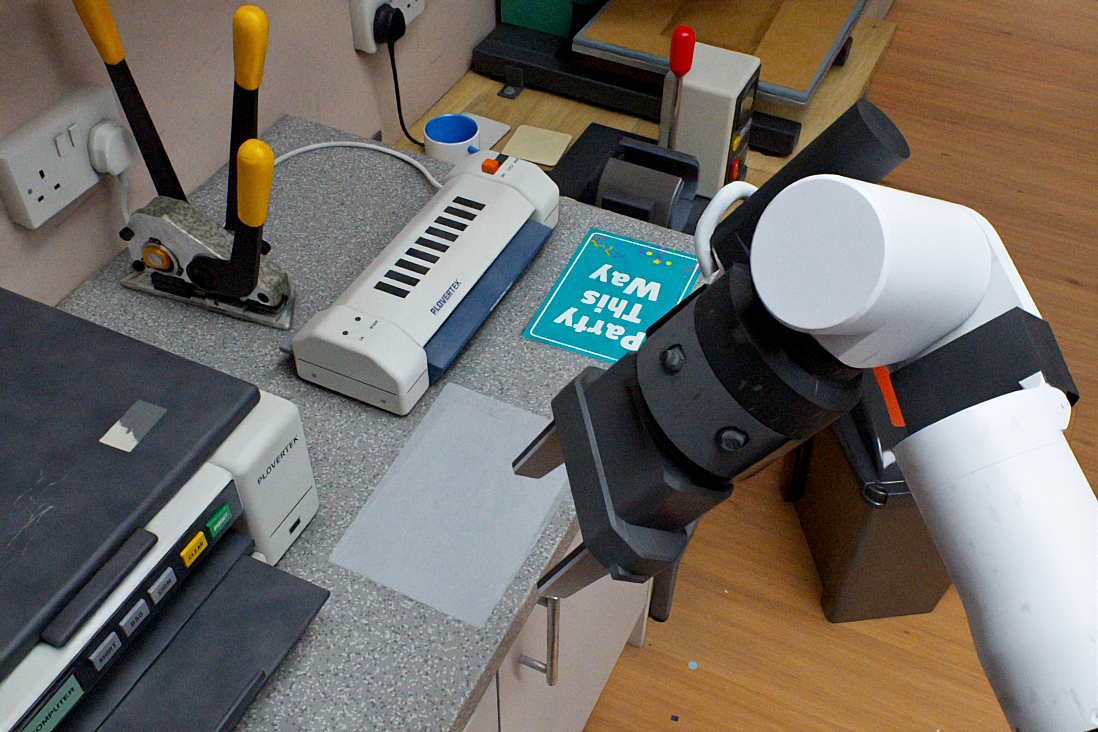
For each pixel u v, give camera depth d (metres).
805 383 0.497
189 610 0.876
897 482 1.664
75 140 1.112
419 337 1.093
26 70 1.070
